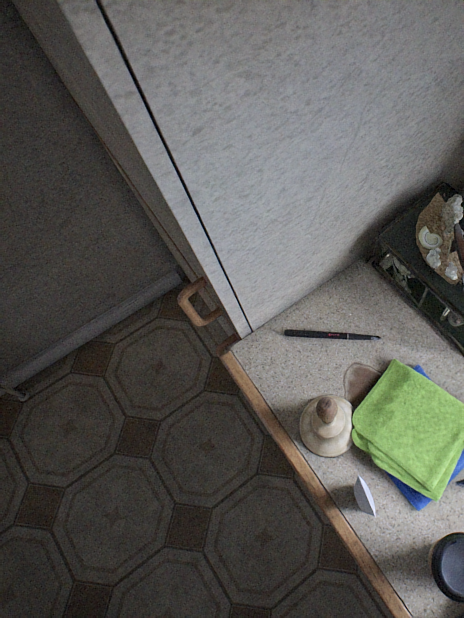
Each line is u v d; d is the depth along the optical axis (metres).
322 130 0.503
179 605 1.380
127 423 1.580
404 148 0.650
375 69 0.484
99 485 1.501
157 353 1.679
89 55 0.297
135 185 0.853
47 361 1.620
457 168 0.829
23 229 1.189
